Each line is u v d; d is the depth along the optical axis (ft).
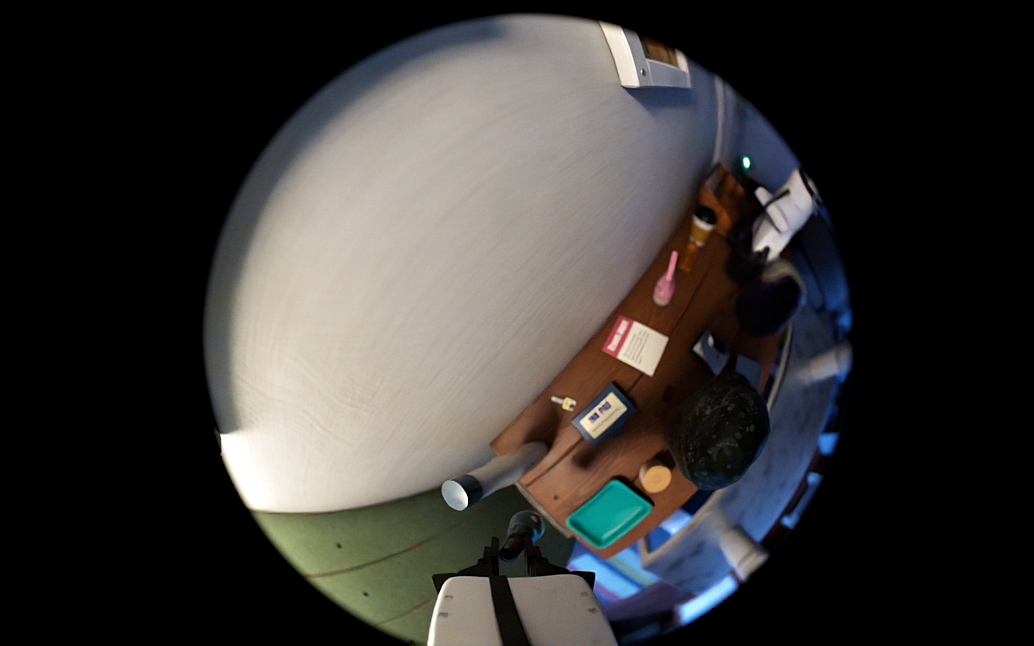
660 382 1.118
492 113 0.196
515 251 0.468
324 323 0.243
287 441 0.230
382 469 0.644
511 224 0.406
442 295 0.410
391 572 0.424
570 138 0.312
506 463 0.818
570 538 1.721
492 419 1.109
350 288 0.254
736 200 1.067
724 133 1.253
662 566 0.731
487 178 0.295
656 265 1.345
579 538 0.936
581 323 1.081
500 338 0.662
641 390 1.155
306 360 0.237
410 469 0.827
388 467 0.669
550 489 1.154
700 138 0.616
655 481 0.814
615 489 0.990
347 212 0.178
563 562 1.262
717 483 0.353
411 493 1.097
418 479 0.993
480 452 1.447
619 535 0.803
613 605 1.466
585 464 1.136
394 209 0.231
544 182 0.374
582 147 0.347
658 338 1.196
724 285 1.063
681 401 1.022
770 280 0.517
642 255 1.115
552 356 1.094
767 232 0.467
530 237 0.468
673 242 1.331
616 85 0.204
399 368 0.440
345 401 0.358
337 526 0.442
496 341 0.657
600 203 0.540
